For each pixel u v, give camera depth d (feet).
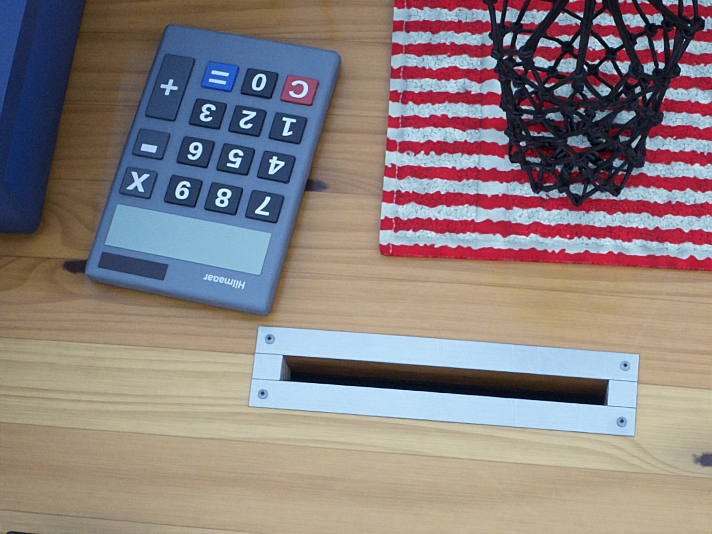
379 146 2.708
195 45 2.702
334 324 2.630
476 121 2.702
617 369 2.606
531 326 2.628
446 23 2.750
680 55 2.227
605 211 2.661
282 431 2.587
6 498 2.561
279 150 2.651
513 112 2.373
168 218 2.620
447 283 2.647
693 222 2.656
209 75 2.679
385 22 2.768
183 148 2.646
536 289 2.644
